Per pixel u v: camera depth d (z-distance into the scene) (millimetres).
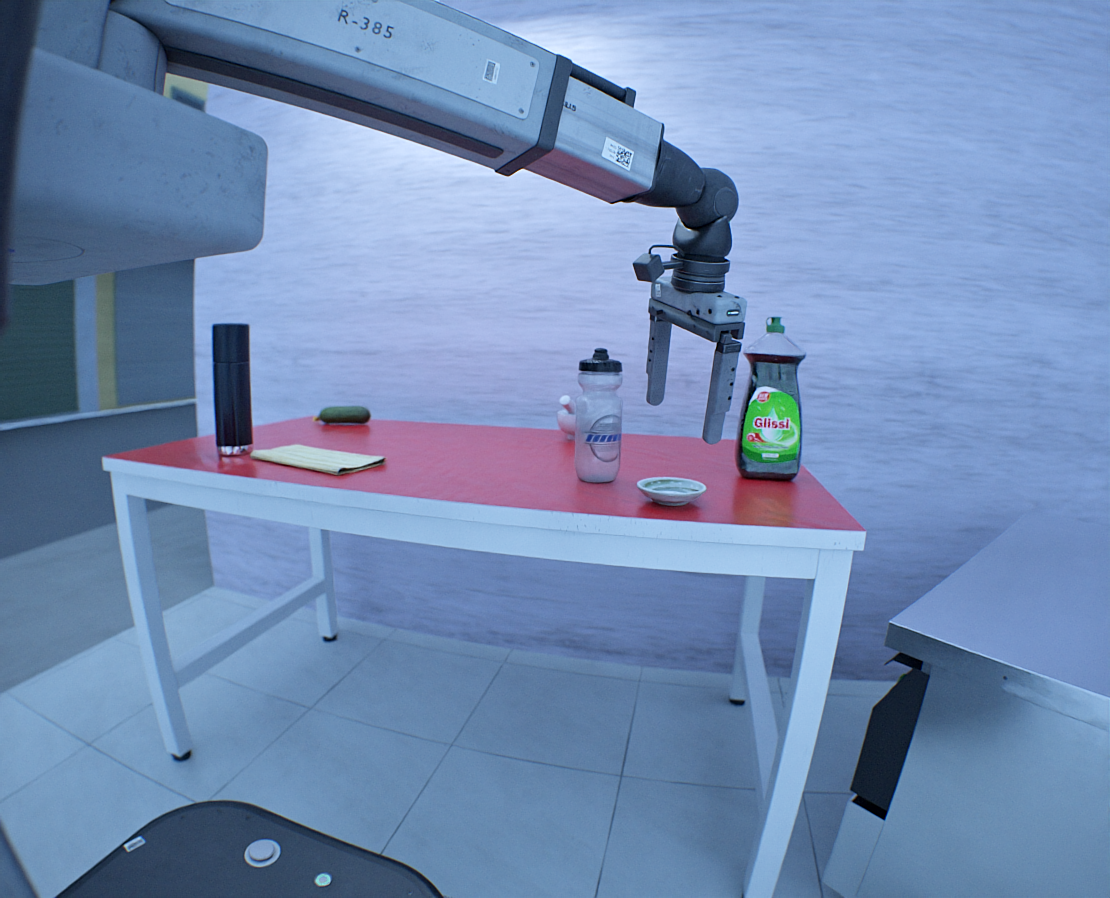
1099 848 417
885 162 1261
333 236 1618
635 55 1359
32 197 203
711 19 1300
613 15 1353
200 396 1817
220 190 323
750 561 686
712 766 1143
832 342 1358
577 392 1519
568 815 1000
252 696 1299
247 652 1508
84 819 779
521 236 1495
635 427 1498
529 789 1073
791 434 896
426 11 379
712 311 599
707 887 813
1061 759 475
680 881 831
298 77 366
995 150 1184
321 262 1638
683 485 807
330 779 1046
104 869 482
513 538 748
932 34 1172
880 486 1375
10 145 123
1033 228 1190
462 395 1592
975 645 592
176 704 1010
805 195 1321
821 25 1239
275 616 1363
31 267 344
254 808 651
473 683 1472
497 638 1675
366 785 1043
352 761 1113
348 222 1601
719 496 806
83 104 217
